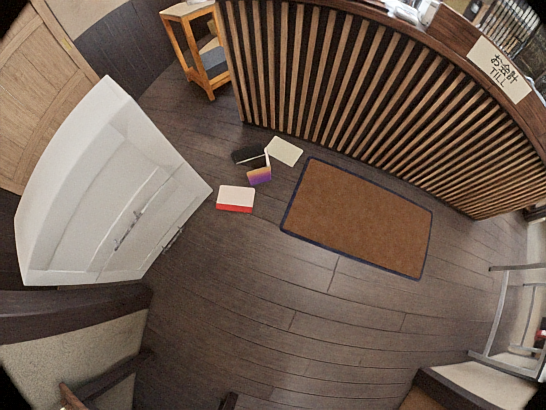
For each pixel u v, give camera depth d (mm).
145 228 727
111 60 824
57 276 326
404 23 289
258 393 724
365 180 1087
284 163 1116
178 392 688
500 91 247
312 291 915
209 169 1106
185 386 710
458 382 415
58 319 249
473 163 603
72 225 354
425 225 1005
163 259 949
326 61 578
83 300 406
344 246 977
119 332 589
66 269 370
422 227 1002
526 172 371
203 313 871
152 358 739
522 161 361
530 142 266
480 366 500
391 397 662
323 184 1076
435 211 1036
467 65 273
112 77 929
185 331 833
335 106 773
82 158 301
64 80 521
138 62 1091
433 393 459
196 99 1286
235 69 755
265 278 935
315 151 1142
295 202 1046
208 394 704
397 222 1013
